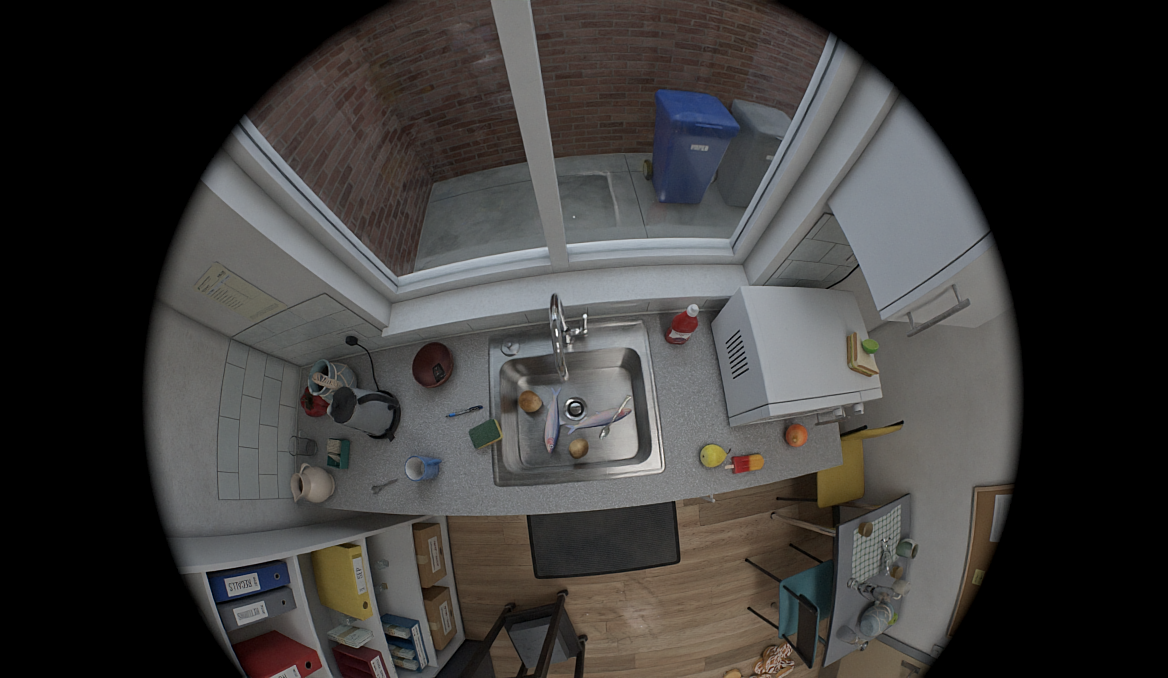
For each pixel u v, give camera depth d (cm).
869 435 102.4
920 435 94.2
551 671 154.4
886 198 30.1
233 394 66.8
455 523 177.6
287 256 45.7
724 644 152.5
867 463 135.1
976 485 53.7
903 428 106.6
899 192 26.5
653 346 99.6
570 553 171.2
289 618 55.8
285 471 90.5
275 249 41.9
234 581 36.9
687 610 160.2
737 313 78.3
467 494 92.7
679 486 90.5
